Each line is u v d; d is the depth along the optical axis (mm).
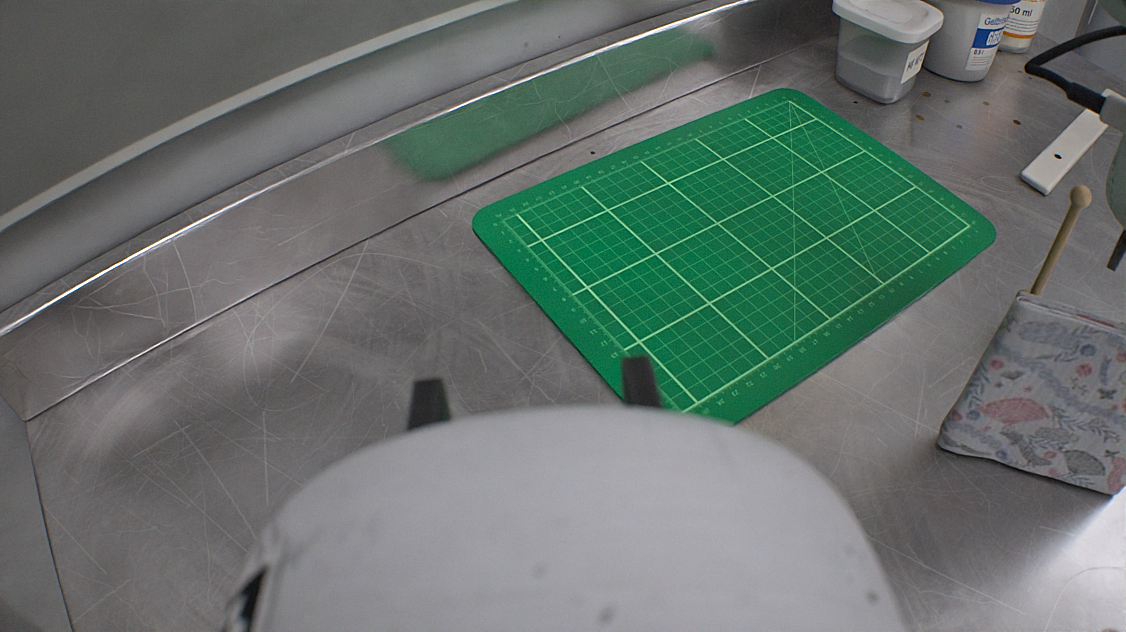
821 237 461
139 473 361
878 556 317
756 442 76
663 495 64
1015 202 486
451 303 438
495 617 53
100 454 369
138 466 364
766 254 452
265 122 408
